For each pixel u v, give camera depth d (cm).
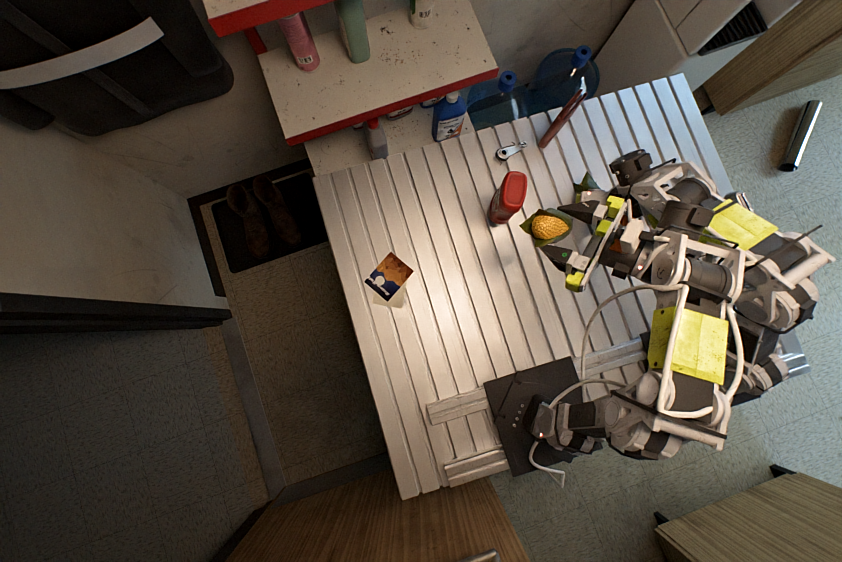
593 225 60.5
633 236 48.3
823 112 187.5
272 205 165.4
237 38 101.3
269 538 117.0
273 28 97.2
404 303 86.4
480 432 82.7
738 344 46.2
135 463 164.9
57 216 97.9
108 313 102.6
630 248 49.6
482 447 82.3
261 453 165.1
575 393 79.3
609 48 154.8
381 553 89.6
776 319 53.9
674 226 47.4
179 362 170.7
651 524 162.0
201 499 163.0
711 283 43.3
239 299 174.6
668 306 44.9
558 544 160.9
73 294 94.2
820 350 172.0
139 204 134.5
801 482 149.7
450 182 91.5
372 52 100.9
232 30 65.2
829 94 188.8
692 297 44.6
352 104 98.9
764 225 53.1
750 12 122.7
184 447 165.9
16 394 168.8
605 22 153.5
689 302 45.8
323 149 134.5
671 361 41.7
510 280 87.2
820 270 176.9
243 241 177.9
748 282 53.4
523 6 127.9
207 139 136.5
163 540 160.8
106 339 172.1
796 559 119.8
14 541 160.7
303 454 165.6
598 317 86.1
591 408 54.8
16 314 80.2
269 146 154.2
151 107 95.9
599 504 163.0
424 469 81.6
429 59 100.6
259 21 65.4
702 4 113.1
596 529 161.7
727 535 137.8
